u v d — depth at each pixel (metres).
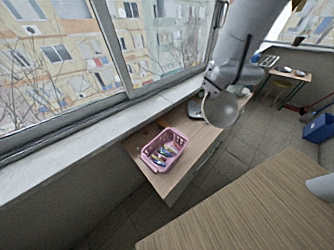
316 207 0.491
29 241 0.523
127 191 1.009
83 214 0.715
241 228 0.444
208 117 0.358
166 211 0.999
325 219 0.462
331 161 1.179
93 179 0.617
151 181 0.468
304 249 0.403
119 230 0.912
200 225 0.451
